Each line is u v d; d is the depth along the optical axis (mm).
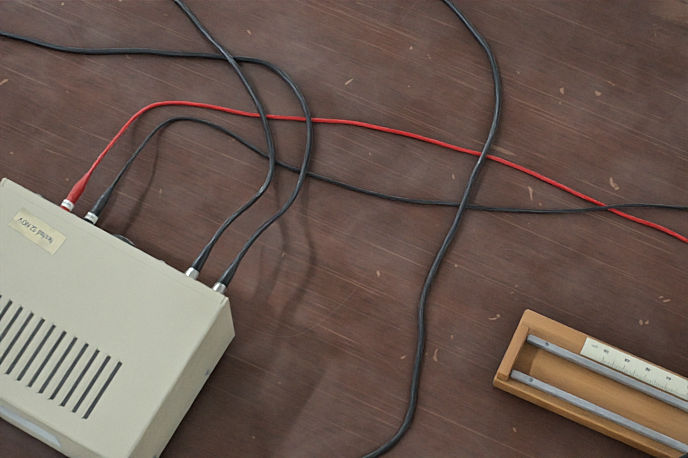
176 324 1329
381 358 1423
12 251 1355
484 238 1469
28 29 1556
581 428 1397
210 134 1511
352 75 1536
